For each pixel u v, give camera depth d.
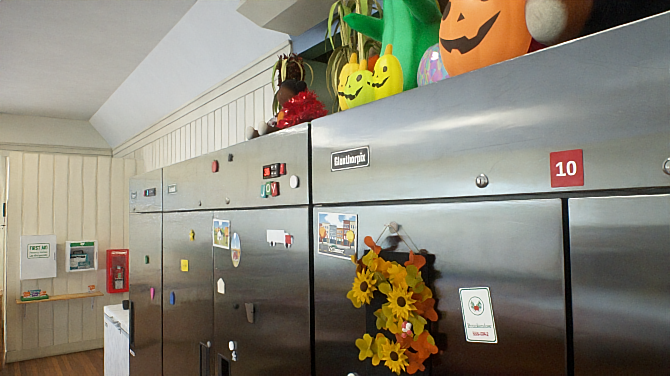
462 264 0.835
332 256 1.158
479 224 0.807
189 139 5.229
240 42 3.840
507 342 0.758
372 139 1.042
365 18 1.407
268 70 3.689
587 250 0.657
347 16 1.392
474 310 0.811
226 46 4.009
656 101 0.589
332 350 1.150
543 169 0.714
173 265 2.190
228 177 1.685
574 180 0.673
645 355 0.593
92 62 5.271
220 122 4.506
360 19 1.397
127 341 4.011
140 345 2.675
